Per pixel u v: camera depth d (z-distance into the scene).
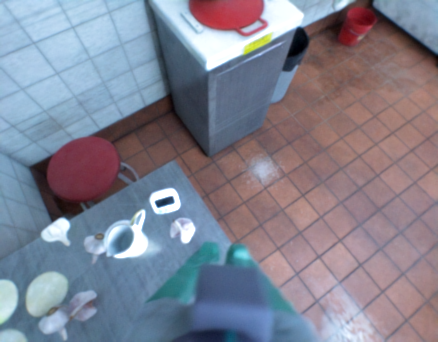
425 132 1.659
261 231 1.414
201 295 0.099
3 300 0.541
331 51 1.924
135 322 0.112
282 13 0.919
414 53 1.921
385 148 1.613
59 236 0.564
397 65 1.875
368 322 1.247
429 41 1.807
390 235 1.407
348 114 1.709
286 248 1.380
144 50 1.211
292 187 1.511
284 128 1.664
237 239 1.397
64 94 1.155
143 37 1.151
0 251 0.823
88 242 0.543
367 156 1.591
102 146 1.078
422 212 1.457
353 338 1.222
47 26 0.896
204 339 0.091
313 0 1.629
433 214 1.453
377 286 1.309
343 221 1.436
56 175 1.027
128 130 1.623
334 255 1.366
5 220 0.937
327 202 1.477
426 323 1.247
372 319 1.252
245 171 1.549
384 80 1.821
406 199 1.486
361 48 1.938
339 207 1.466
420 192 1.503
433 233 1.412
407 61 1.891
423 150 1.608
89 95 1.239
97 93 1.257
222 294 0.101
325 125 1.675
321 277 1.325
